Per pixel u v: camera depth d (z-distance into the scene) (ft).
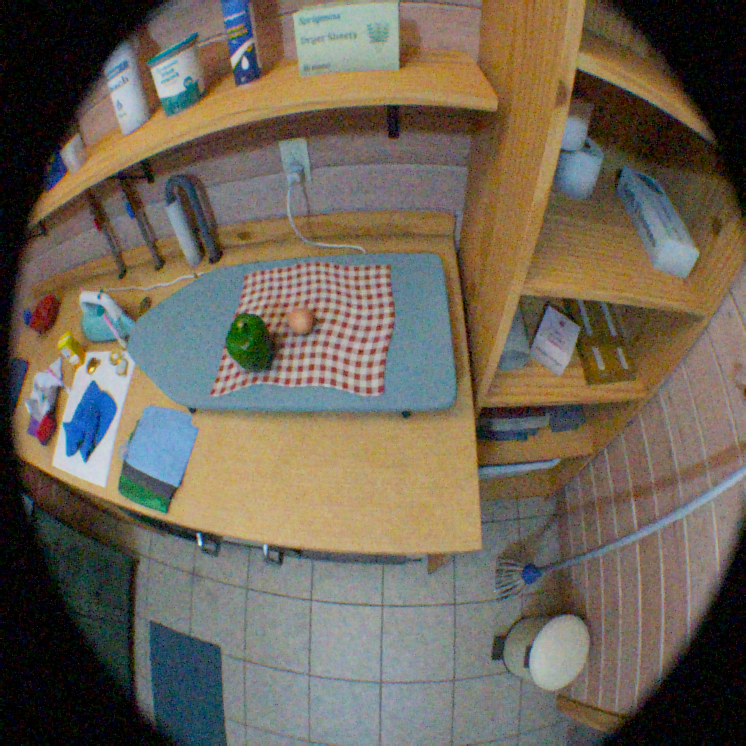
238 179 2.593
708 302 1.604
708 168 1.333
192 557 4.472
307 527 1.931
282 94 1.415
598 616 3.010
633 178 1.859
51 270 2.956
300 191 2.729
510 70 1.292
